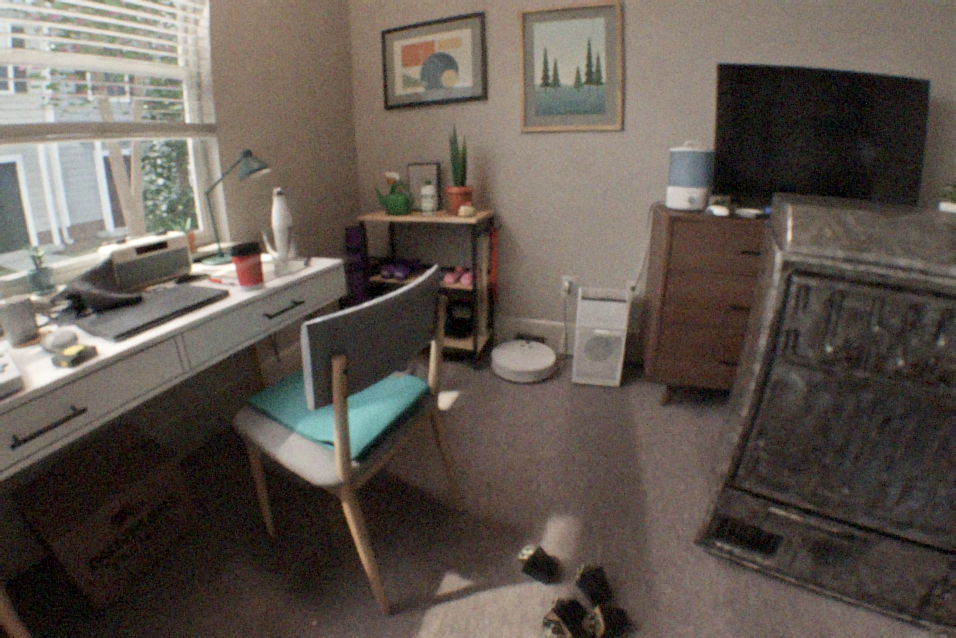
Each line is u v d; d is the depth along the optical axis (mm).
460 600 844
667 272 1399
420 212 2093
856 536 601
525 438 1460
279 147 1729
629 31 1584
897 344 533
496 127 1953
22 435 463
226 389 1526
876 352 559
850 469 616
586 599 817
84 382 571
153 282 1068
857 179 1219
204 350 825
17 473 778
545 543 997
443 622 788
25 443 445
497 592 861
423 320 849
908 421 529
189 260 1175
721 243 1292
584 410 1610
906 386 529
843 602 630
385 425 837
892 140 1115
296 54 1745
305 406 934
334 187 2145
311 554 972
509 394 1767
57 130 876
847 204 732
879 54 1158
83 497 752
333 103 2056
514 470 1296
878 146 1148
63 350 610
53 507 701
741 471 782
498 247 2126
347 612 809
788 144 1308
